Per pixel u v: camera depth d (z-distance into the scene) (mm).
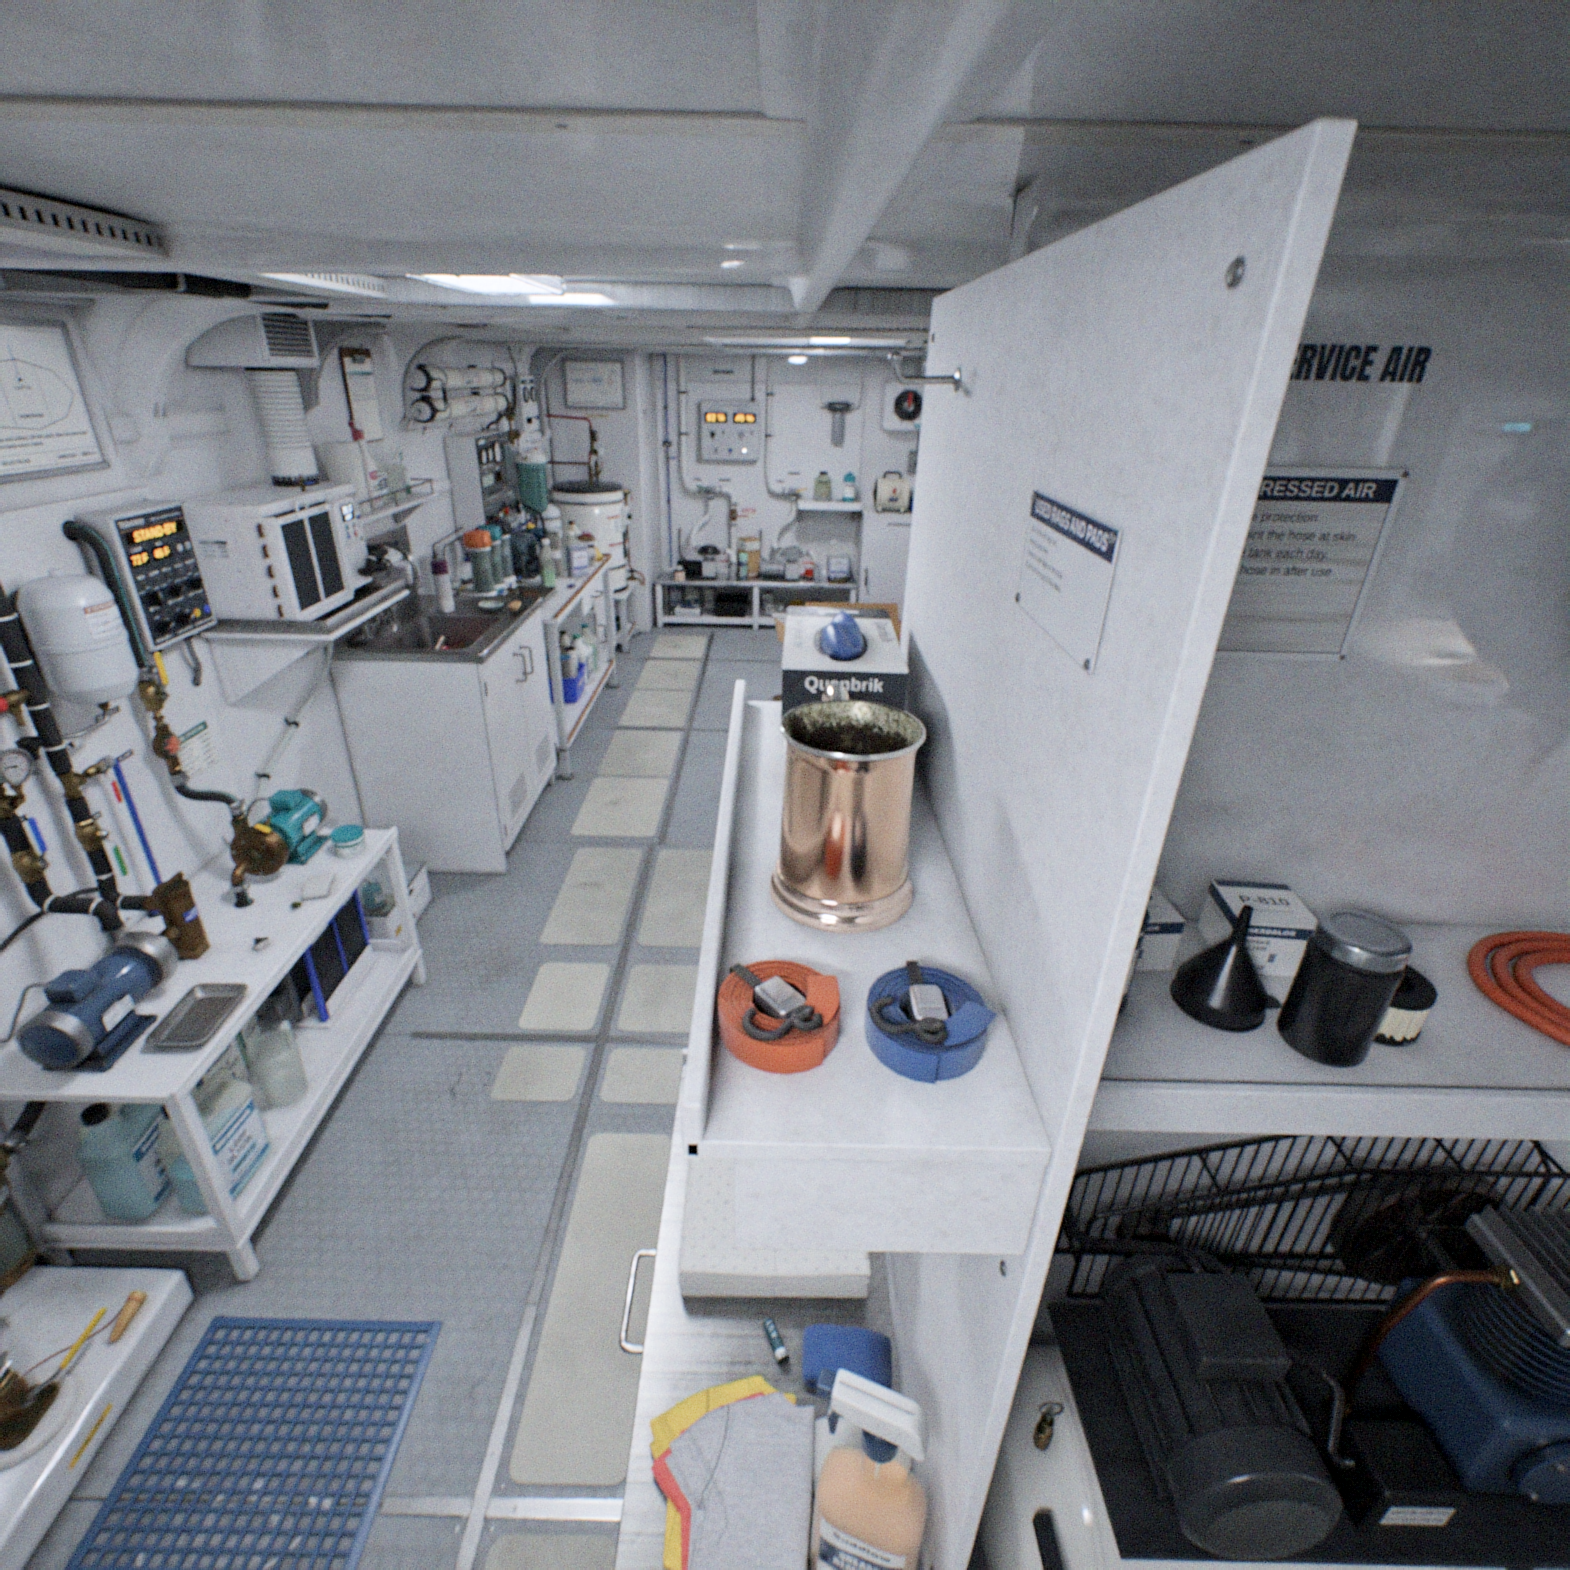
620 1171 2047
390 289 1556
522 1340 1687
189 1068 1582
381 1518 1424
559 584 4200
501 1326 1712
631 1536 831
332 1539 1397
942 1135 484
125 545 1835
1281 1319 1152
